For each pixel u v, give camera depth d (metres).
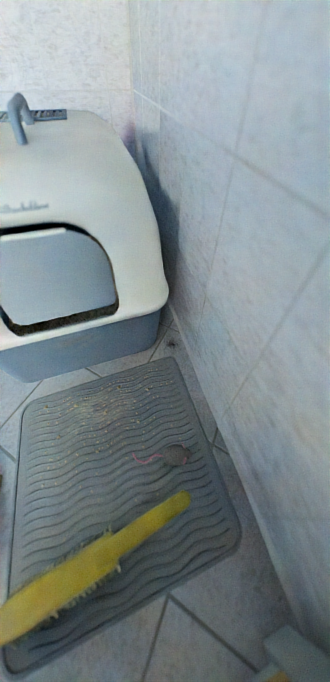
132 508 0.366
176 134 0.384
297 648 0.253
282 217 0.200
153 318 0.469
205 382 0.498
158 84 0.418
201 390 0.499
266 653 0.282
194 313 0.477
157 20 0.367
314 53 0.147
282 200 0.196
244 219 0.252
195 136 0.322
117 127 0.642
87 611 0.300
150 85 0.461
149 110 0.498
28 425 0.445
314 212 0.170
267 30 0.177
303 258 0.187
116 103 0.605
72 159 0.292
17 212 0.268
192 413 0.465
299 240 0.187
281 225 0.203
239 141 0.234
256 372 0.290
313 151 0.161
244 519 0.364
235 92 0.225
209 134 0.286
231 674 0.274
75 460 0.407
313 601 0.269
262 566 0.331
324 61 0.143
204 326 0.436
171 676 0.272
